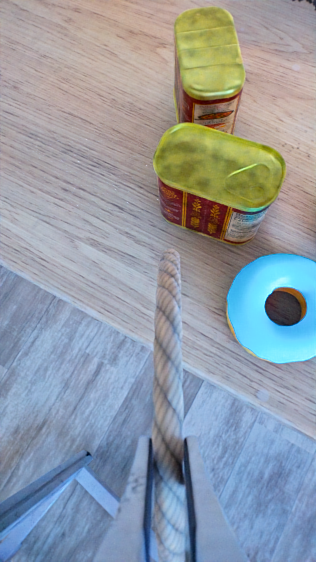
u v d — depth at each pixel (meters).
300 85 0.408
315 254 0.352
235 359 0.328
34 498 0.697
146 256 0.360
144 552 0.095
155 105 0.410
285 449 1.138
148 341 0.337
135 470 0.115
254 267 0.317
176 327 0.139
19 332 1.283
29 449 1.174
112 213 0.375
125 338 1.259
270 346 0.297
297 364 0.325
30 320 1.293
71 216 0.376
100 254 0.363
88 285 0.354
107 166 0.391
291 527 1.079
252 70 0.417
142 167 0.388
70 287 0.355
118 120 0.407
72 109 0.414
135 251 0.362
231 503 1.104
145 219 0.371
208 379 0.327
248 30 0.434
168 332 0.136
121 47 0.436
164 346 0.134
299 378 0.321
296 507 1.093
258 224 0.321
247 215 0.294
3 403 1.218
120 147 0.397
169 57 0.428
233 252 0.357
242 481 1.119
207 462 1.139
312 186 0.373
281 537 1.073
